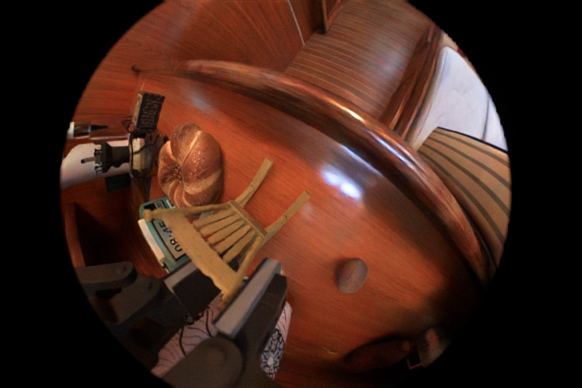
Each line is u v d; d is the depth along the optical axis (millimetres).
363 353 111
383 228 94
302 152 102
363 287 111
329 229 109
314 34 645
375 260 101
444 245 73
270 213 123
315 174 102
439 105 198
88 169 98
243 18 283
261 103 101
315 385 173
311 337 165
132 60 121
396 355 68
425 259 83
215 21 225
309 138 97
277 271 52
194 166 98
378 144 52
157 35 124
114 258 267
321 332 152
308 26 550
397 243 92
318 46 677
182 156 102
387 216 91
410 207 83
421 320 91
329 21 506
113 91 131
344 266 95
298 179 107
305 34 609
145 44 117
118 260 278
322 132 90
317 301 134
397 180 63
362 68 641
